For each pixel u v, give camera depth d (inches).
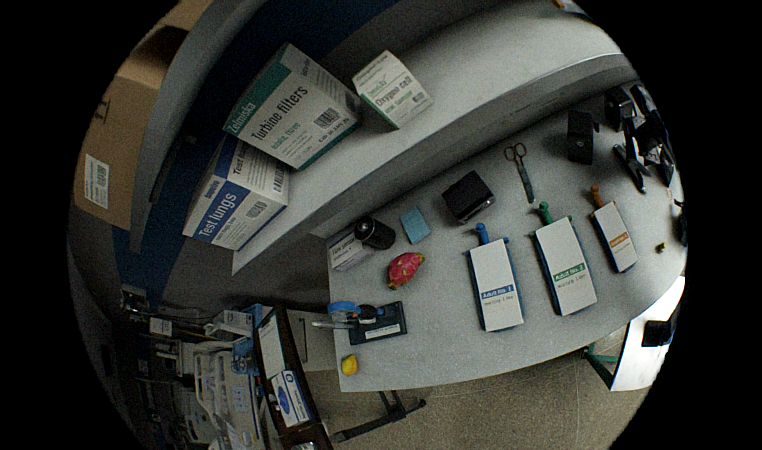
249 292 60.63
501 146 25.70
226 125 14.00
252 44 13.17
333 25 13.43
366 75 11.62
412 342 26.39
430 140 12.00
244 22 9.97
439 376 23.21
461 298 24.42
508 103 9.99
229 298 63.50
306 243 41.93
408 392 59.85
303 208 17.81
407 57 15.61
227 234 21.27
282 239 18.53
